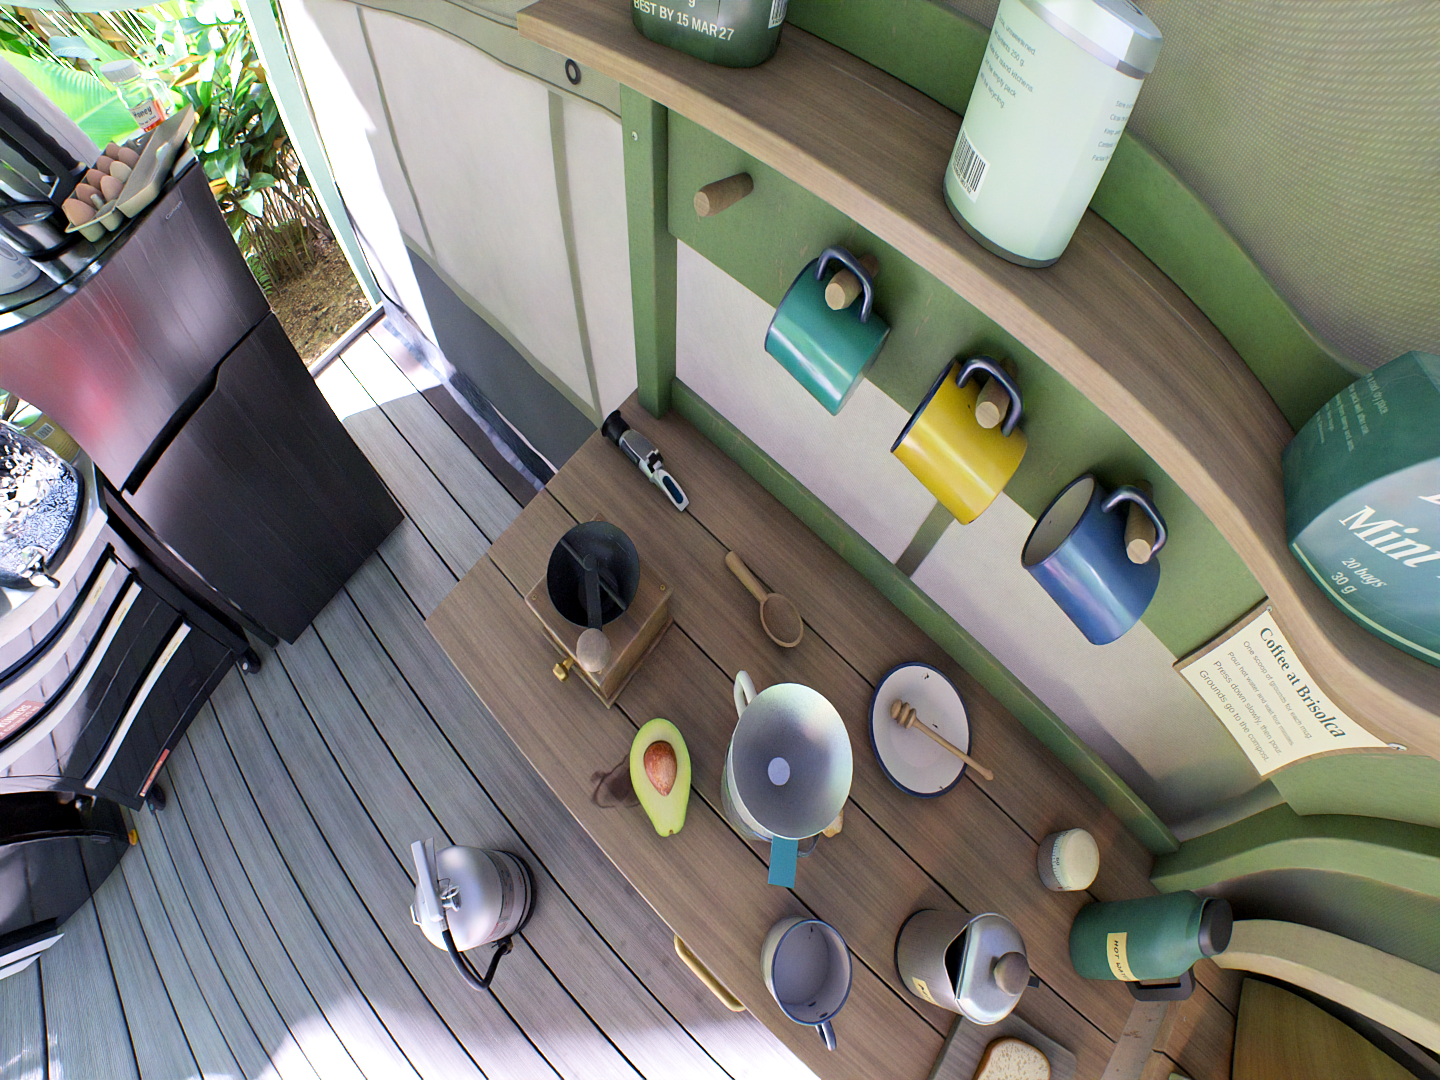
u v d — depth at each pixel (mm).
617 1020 1221
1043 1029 518
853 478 740
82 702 869
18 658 724
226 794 1341
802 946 561
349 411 1898
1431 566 160
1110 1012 515
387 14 781
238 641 1359
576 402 1253
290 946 1203
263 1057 1043
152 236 673
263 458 1151
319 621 1579
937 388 398
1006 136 224
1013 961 392
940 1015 533
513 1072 1152
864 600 729
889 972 553
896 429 634
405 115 1019
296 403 1167
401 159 1143
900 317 454
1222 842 464
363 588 1630
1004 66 209
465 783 1426
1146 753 598
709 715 662
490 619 696
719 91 314
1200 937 353
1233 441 229
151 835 1232
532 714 652
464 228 1145
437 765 1440
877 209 280
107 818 1086
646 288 650
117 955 1058
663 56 331
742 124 305
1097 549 360
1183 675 416
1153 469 354
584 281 896
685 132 493
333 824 1352
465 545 1706
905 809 625
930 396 400
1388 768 277
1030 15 183
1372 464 157
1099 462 389
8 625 650
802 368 456
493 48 658
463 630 689
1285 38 182
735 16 299
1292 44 182
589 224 796
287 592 1399
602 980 1257
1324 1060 397
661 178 541
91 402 674
